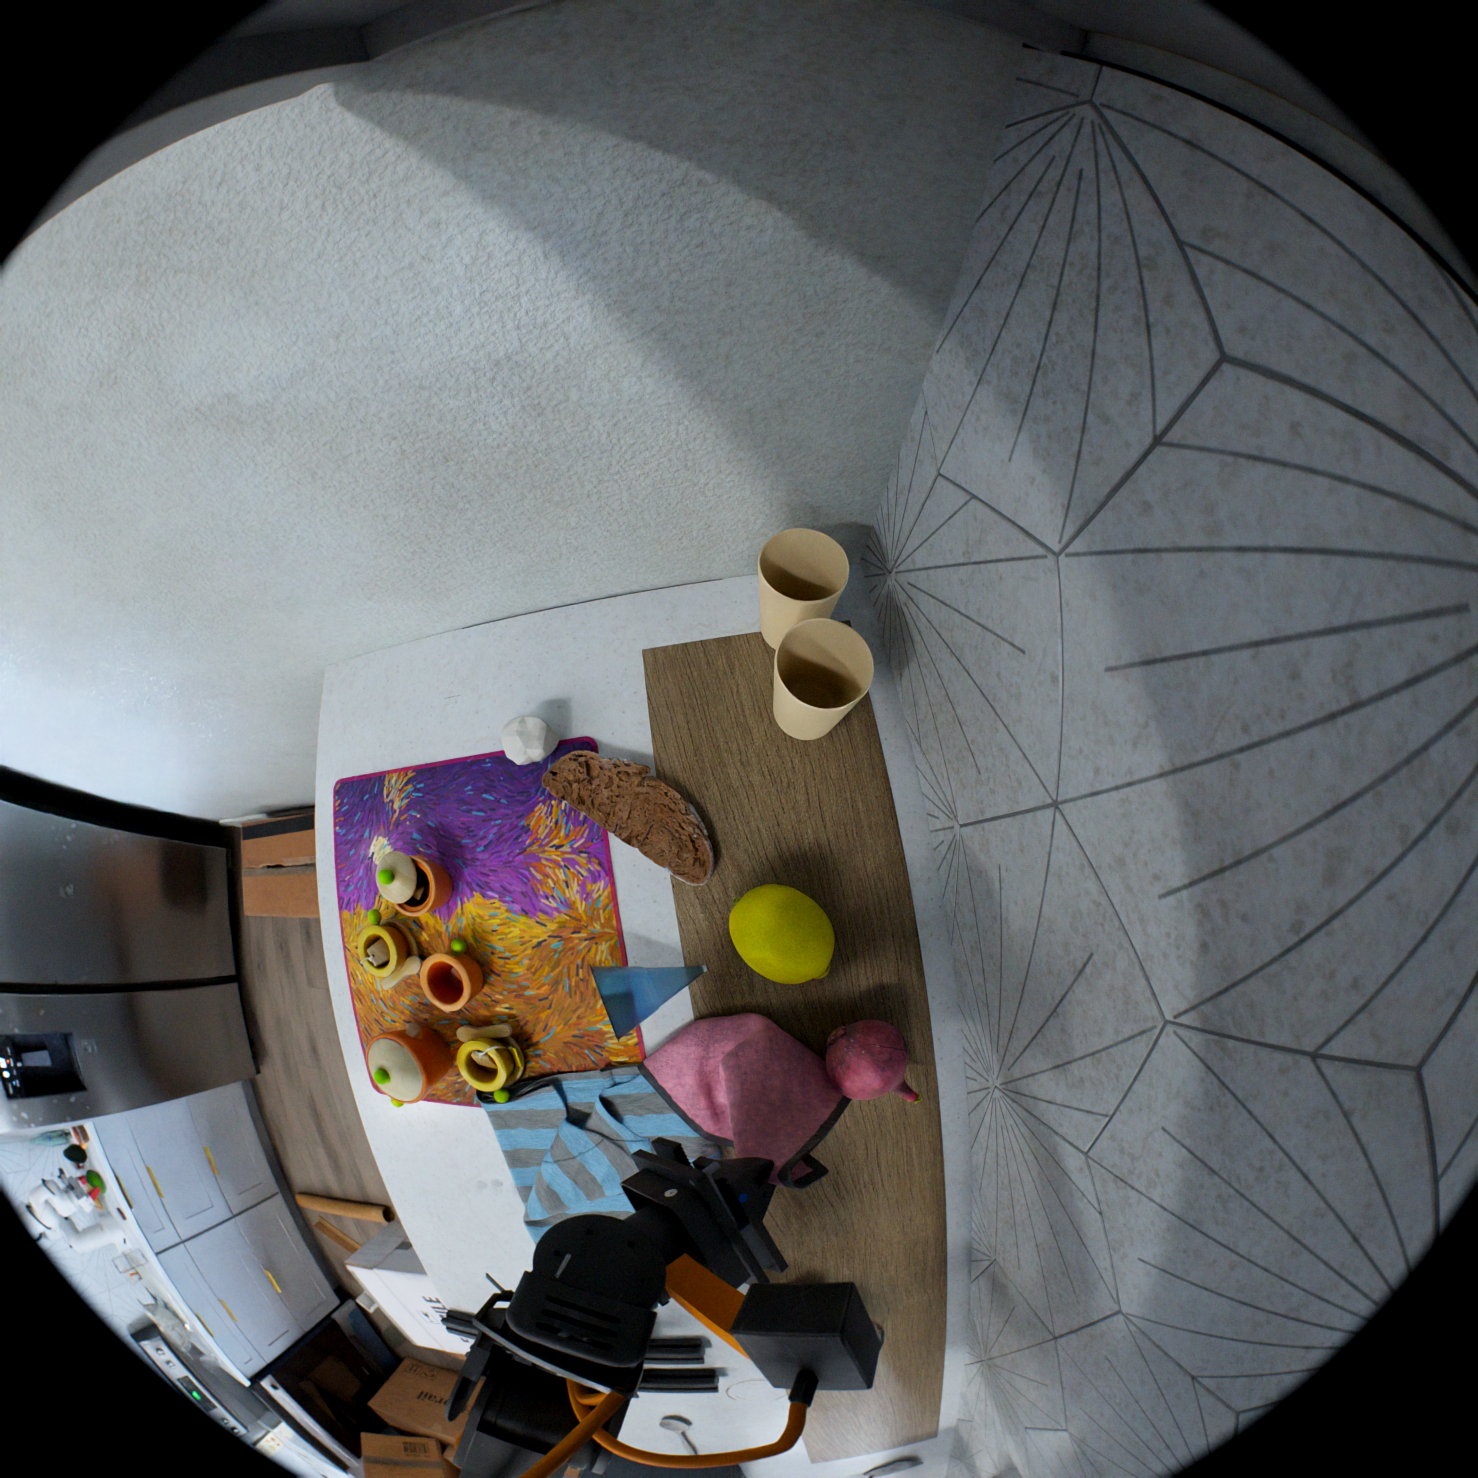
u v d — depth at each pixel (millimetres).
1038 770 261
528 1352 75
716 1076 379
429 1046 348
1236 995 109
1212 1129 98
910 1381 220
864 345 256
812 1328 88
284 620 387
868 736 469
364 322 162
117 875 653
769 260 193
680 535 437
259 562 299
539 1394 61
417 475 289
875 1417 187
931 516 338
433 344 196
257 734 627
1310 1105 54
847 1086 326
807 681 477
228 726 565
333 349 168
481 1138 354
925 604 383
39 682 211
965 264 187
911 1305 281
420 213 116
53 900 365
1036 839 269
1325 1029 61
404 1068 306
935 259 188
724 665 489
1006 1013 307
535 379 245
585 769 446
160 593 259
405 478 288
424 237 130
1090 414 156
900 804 453
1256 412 76
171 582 257
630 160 123
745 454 349
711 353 254
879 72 76
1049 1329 132
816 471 377
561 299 196
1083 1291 125
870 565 492
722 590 514
